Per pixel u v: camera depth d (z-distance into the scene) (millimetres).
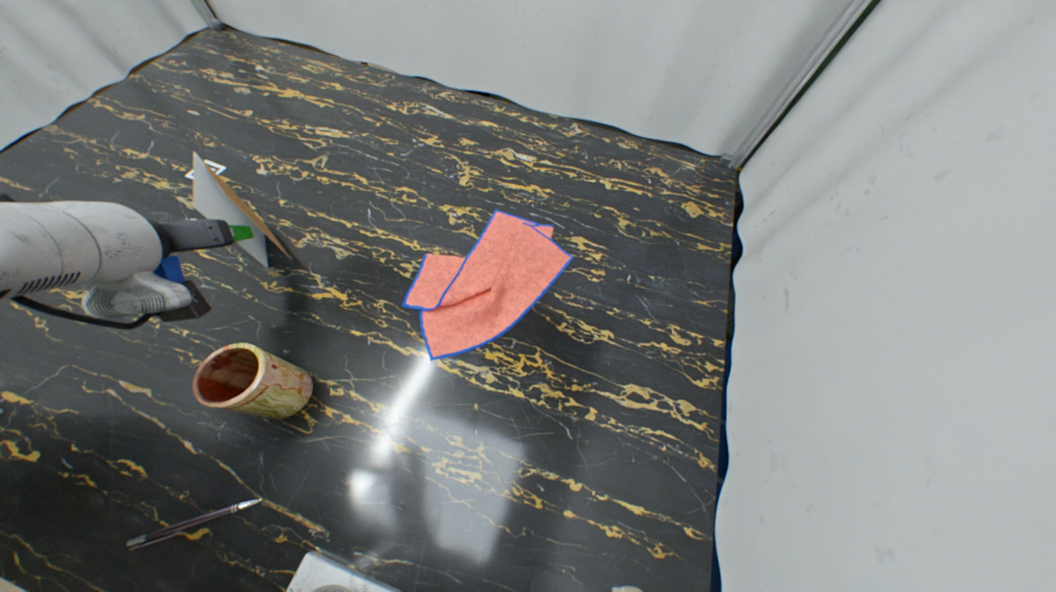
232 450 402
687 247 582
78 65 660
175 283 332
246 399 338
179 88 709
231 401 331
